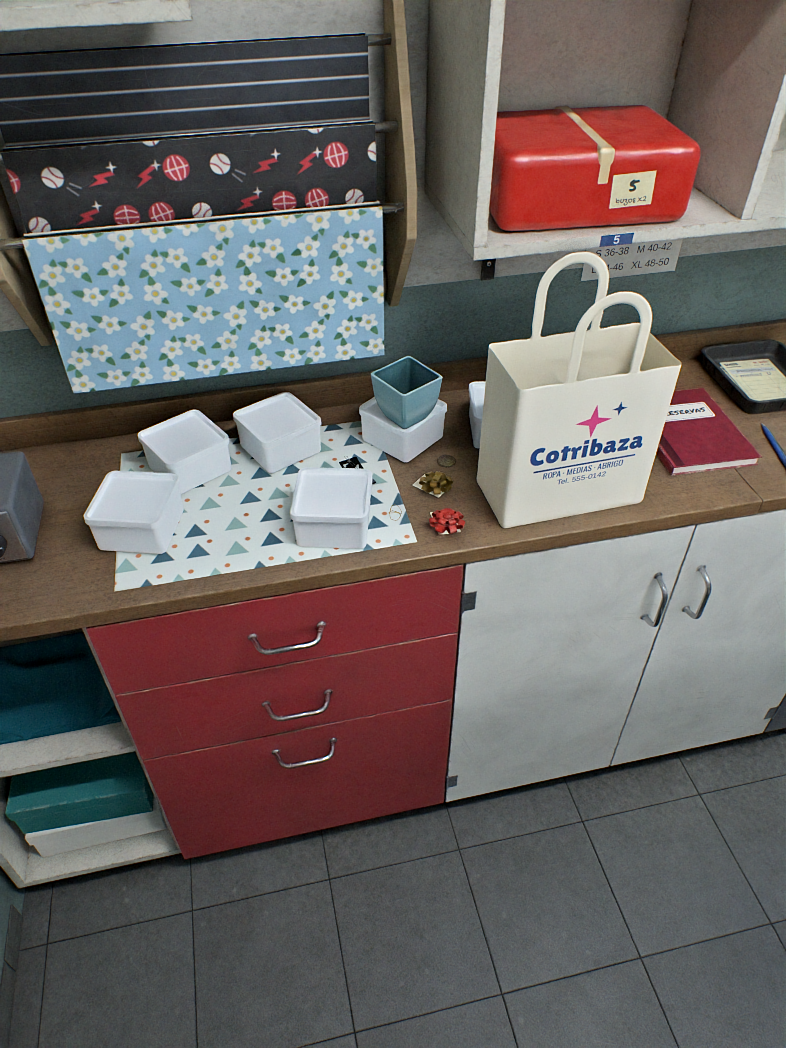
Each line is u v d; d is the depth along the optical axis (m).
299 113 1.092
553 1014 1.520
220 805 1.540
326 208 1.128
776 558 1.396
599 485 1.220
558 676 1.498
